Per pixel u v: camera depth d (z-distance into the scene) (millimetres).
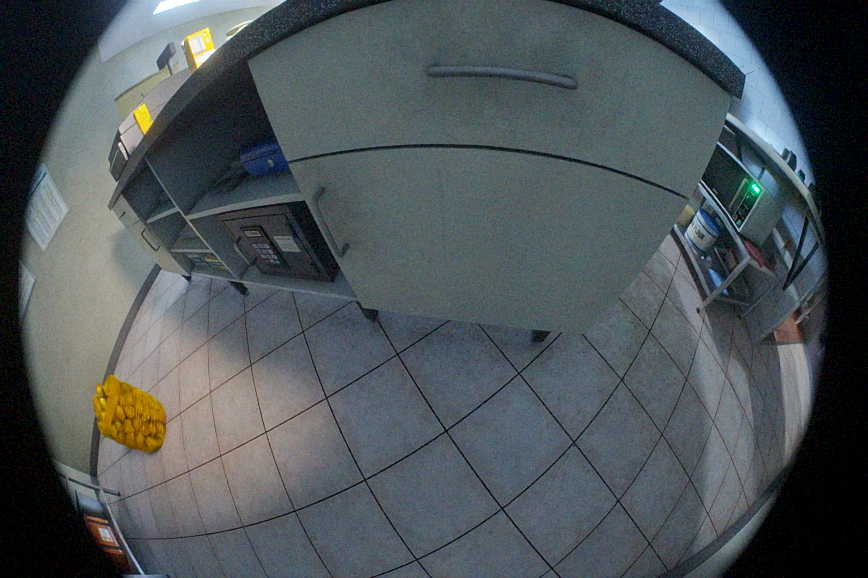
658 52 75
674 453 411
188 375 794
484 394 696
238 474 555
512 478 536
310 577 353
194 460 554
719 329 591
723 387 439
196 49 144
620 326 744
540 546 389
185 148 418
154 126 194
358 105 226
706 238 646
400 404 706
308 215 546
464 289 491
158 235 651
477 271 436
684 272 823
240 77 267
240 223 544
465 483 549
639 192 218
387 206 353
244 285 1087
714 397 442
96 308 650
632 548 267
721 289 512
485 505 502
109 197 663
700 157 130
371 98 217
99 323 679
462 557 410
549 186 264
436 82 193
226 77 195
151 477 426
